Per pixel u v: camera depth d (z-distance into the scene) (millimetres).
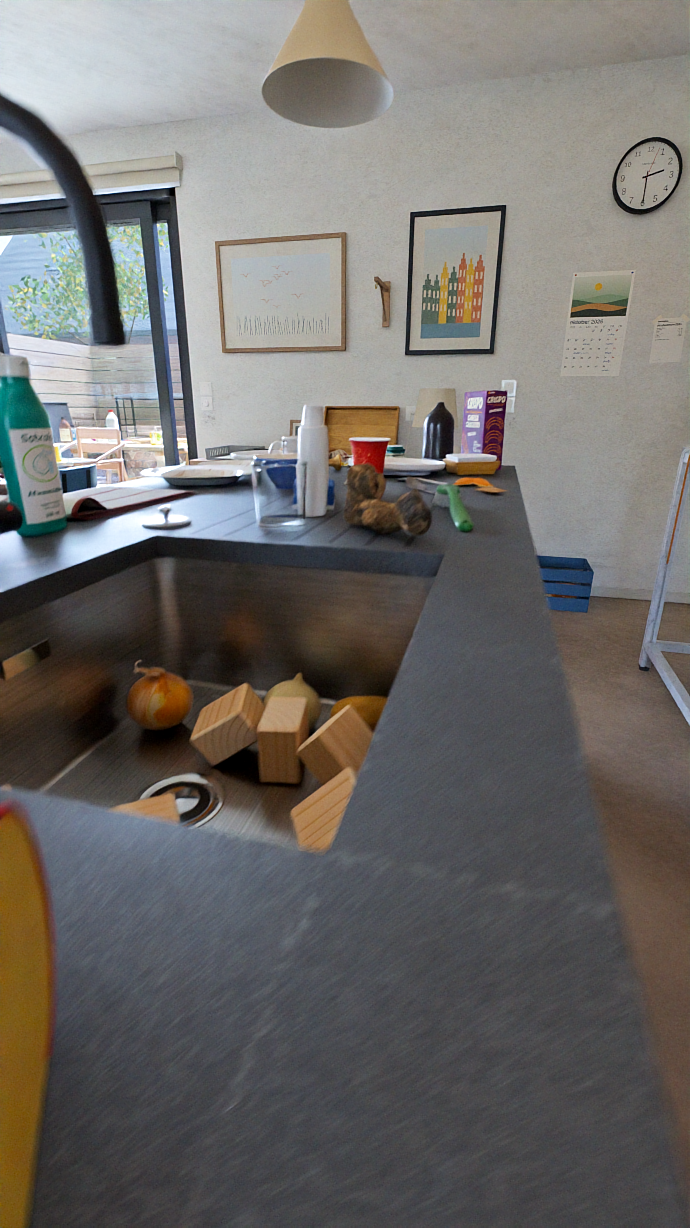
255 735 618
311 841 465
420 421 3026
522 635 431
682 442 3025
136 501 981
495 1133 134
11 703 549
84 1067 147
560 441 3175
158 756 649
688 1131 878
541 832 230
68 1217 120
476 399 1563
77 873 209
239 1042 153
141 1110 138
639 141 2660
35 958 149
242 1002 164
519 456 3256
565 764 275
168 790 587
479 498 1092
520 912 194
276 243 3196
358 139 2942
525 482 3295
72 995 165
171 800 505
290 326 3326
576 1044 153
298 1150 131
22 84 2788
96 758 645
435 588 543
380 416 3358
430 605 495
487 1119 137
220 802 572
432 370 3222
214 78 2726
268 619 760
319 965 175
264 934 185
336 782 503
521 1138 134
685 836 1486
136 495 1058
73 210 393
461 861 215
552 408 3130
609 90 2627
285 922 189
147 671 682
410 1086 144
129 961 176
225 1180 126
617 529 3253
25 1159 123
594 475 3189
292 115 1131
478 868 212
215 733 615
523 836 228
